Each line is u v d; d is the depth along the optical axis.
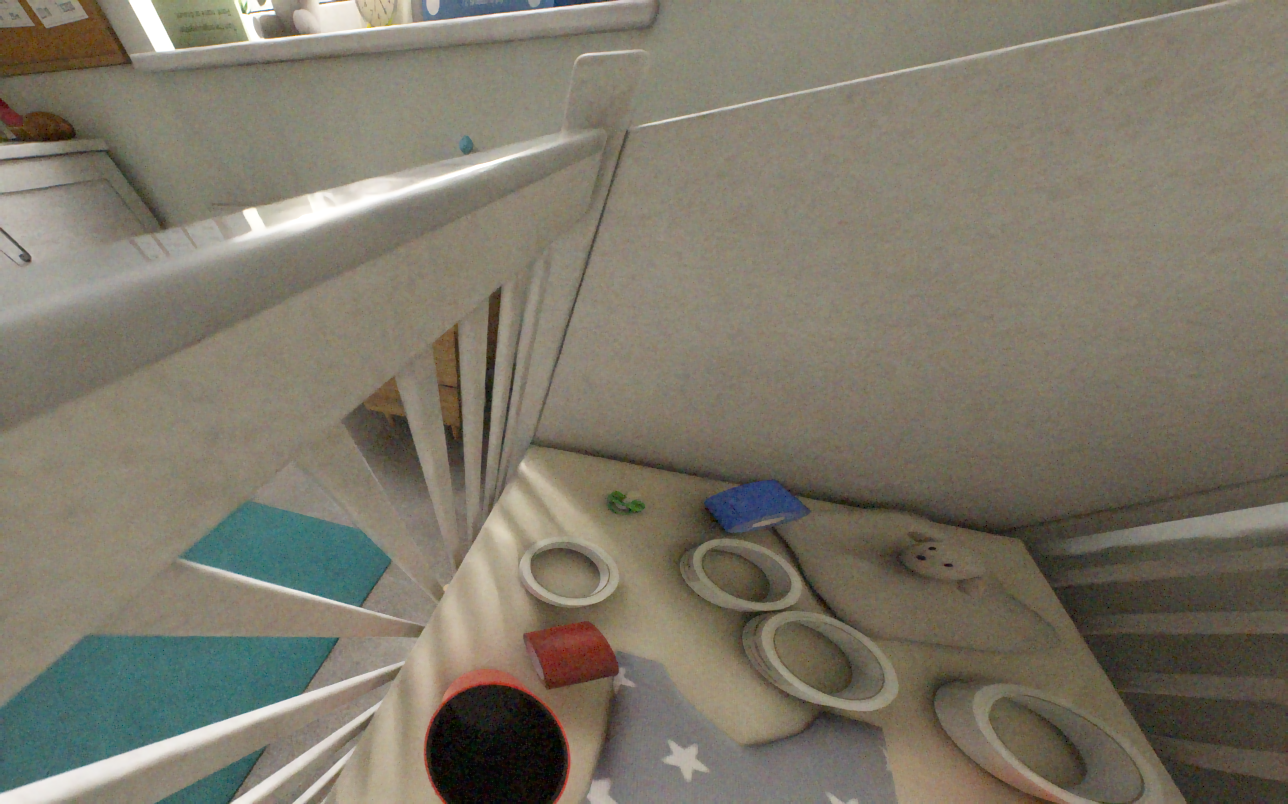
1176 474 0.266
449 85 0.596
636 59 0.169
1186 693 0.250
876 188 0.184
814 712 0.256
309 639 0.773
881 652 0.262
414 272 0.087
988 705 0.238
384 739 0.254
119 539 0.051
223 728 0.114
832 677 0.270
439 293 0.102
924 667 0.273
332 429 0.093
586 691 0.269
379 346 0.087
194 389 0.051
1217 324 0.190
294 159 0.779
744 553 0.336
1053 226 0.177
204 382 0.052
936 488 0.350
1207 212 0.160
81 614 0.050
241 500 0.069
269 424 0.066
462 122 0.634
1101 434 0.258
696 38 0.480
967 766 0.233
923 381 0.263
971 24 0.413
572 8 0.469
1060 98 0.146
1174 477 0.269
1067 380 0.234
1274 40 0.124
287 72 0.647
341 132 0.706
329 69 0.626
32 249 0.838
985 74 0.146
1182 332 0.197
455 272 0.106
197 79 0.701
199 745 0.102
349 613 0.165
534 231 0.153
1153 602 0.309
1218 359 0.202
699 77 0.508
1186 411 0.229
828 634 0.287
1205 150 0.146
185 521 0.059
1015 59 0.141
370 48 0.562
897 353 0.251
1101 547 0.350
